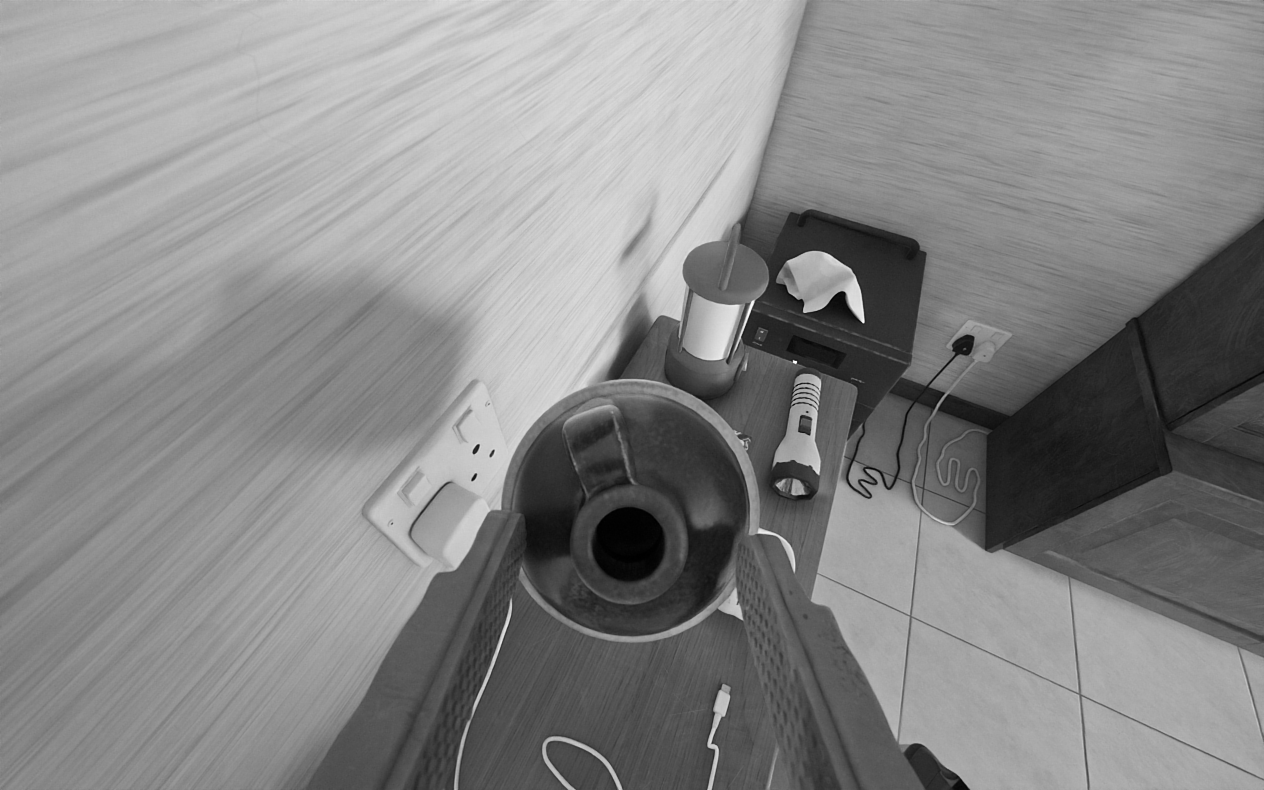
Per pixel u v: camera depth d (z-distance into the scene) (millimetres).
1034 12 889
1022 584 1303
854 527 1376
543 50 289
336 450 256
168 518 188
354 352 242
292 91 171
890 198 1231
